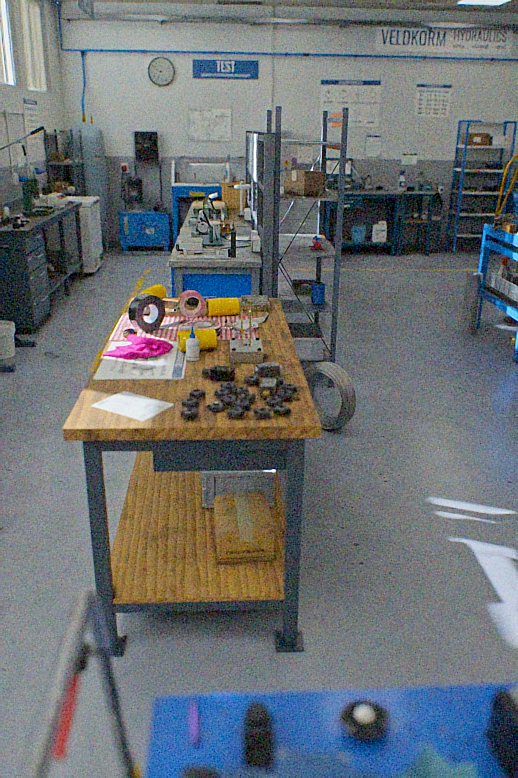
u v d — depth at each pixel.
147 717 2.039
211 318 3.068
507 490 3.366
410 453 3.739
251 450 2.114
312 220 9.348
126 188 9.596
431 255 9.690
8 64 6.945
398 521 3.087
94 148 8.915
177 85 9.142
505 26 8.902
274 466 2.139
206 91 9.191
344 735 1.085
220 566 2.393
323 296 4.601
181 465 2.119
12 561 2.761
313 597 2.577
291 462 2.063
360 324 6.199
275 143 4.069
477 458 3.692
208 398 2.166
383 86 9.295
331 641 2.356
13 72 7.121
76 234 7.801
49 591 2.587
